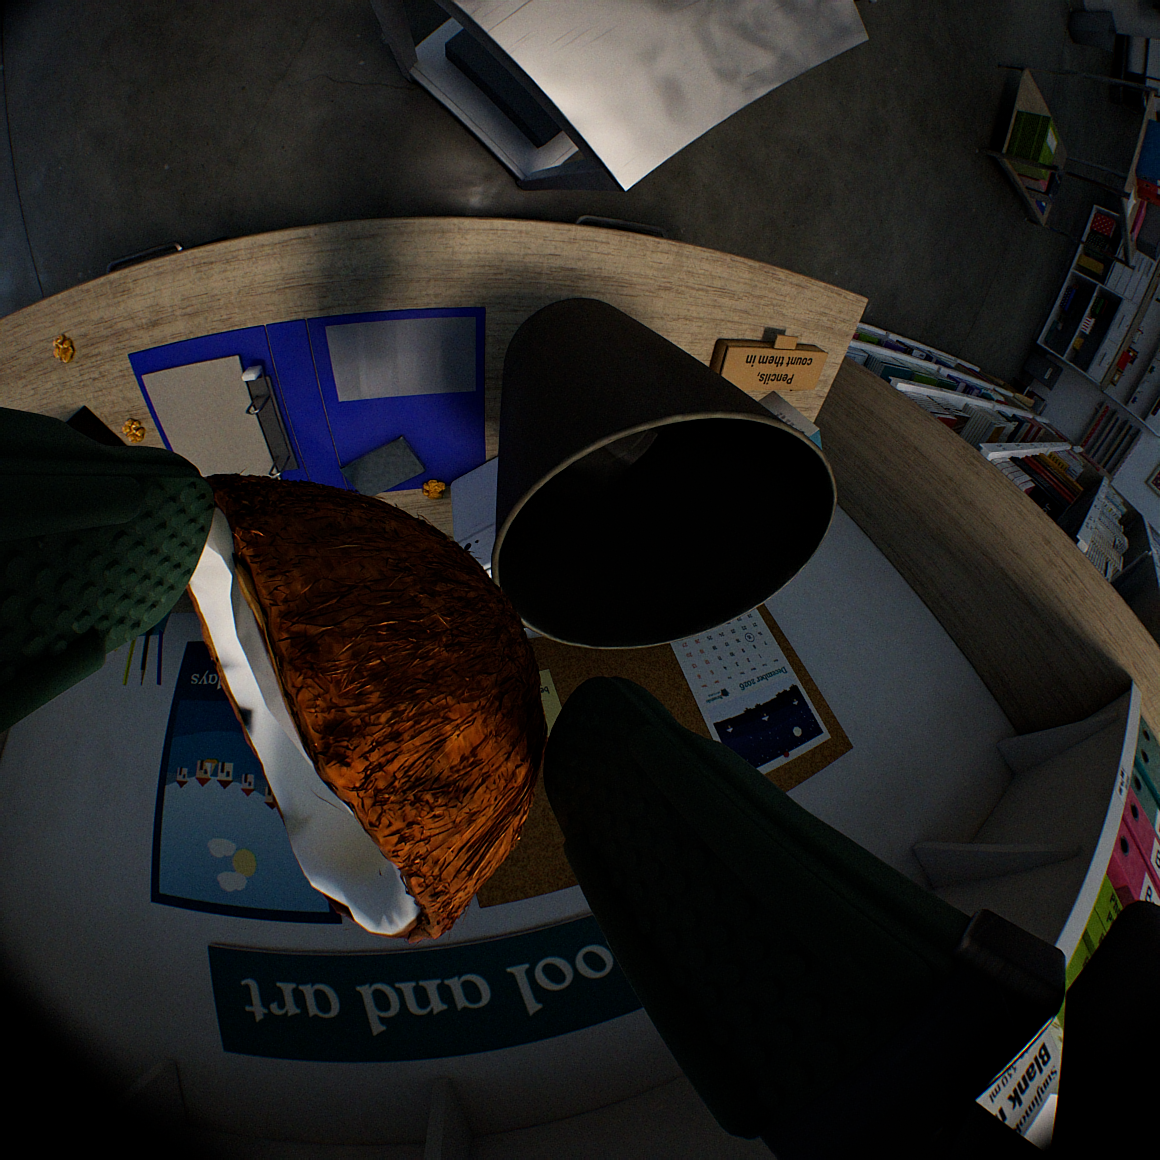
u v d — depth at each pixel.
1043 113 0.755
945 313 1.827
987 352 2.280
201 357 0.269
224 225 0.664
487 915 0.295
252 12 0.300
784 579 0.323
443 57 0.539
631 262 0.380
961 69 0.751
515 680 0.067
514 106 0.620
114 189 0.397
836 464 1.027
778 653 0.633
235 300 0.257
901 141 1.032
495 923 0.289
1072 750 0.323
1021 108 0.755
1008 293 1.886
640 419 0.159
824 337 0.531
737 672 0.596
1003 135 0.998
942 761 0.477
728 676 0.589
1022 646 0.530
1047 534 0.492
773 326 0.491
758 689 0.575
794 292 0.462
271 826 0.295
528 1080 0.137
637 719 0.056
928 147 1.056
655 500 0.417
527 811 0.066
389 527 0.066
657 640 0.311
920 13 0.579
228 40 0.323
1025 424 1.286
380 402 0.388
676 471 0.421
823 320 0.508
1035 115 0.696
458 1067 0.136
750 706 0.551
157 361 0.244
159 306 0.217
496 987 0.223
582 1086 0.136
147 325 0.220
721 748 0.051
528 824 0.387
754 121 0.934
